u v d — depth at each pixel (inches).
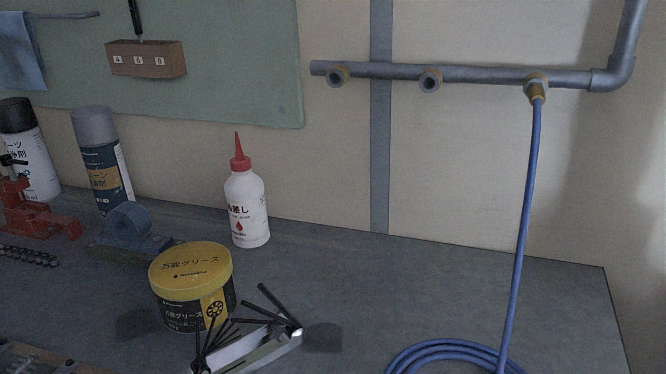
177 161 33.93
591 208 25.60
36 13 30.80
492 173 26.55
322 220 32.08
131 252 28.47
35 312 25.14
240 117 29.31
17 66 31.27
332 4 25.12
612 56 20.71
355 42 25.66
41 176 35.56
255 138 30.77
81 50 30.99
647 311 27.31
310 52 26.78
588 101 23.18
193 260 23.85
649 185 24.05
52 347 22.85
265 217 29.52
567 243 27.00
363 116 27.53
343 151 29.05
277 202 32.64
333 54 26.39
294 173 31.03
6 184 30.65
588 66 22.47
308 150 29.85
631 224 25.28
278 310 22.91
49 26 30.95
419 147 27.28
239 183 27.85
